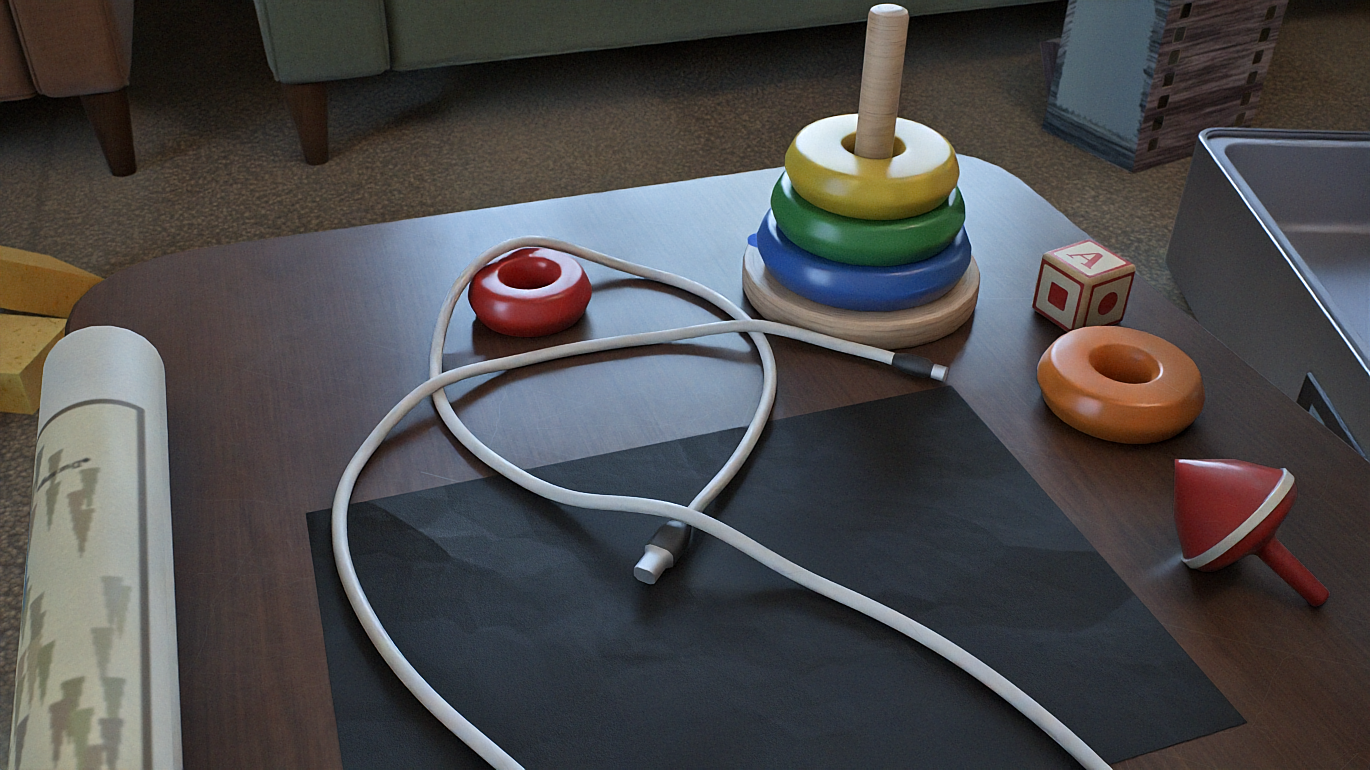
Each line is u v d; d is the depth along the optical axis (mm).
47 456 476
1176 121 1729
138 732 373
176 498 521
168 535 463
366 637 459
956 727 430
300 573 486
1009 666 453
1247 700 442
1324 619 475
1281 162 1423
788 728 429
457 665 449
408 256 686
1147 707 439
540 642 459
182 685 440
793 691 442
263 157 1740
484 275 628
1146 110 1683
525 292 616
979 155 1782
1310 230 1461
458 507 519
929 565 495
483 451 540
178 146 1765
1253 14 1695
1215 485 474
